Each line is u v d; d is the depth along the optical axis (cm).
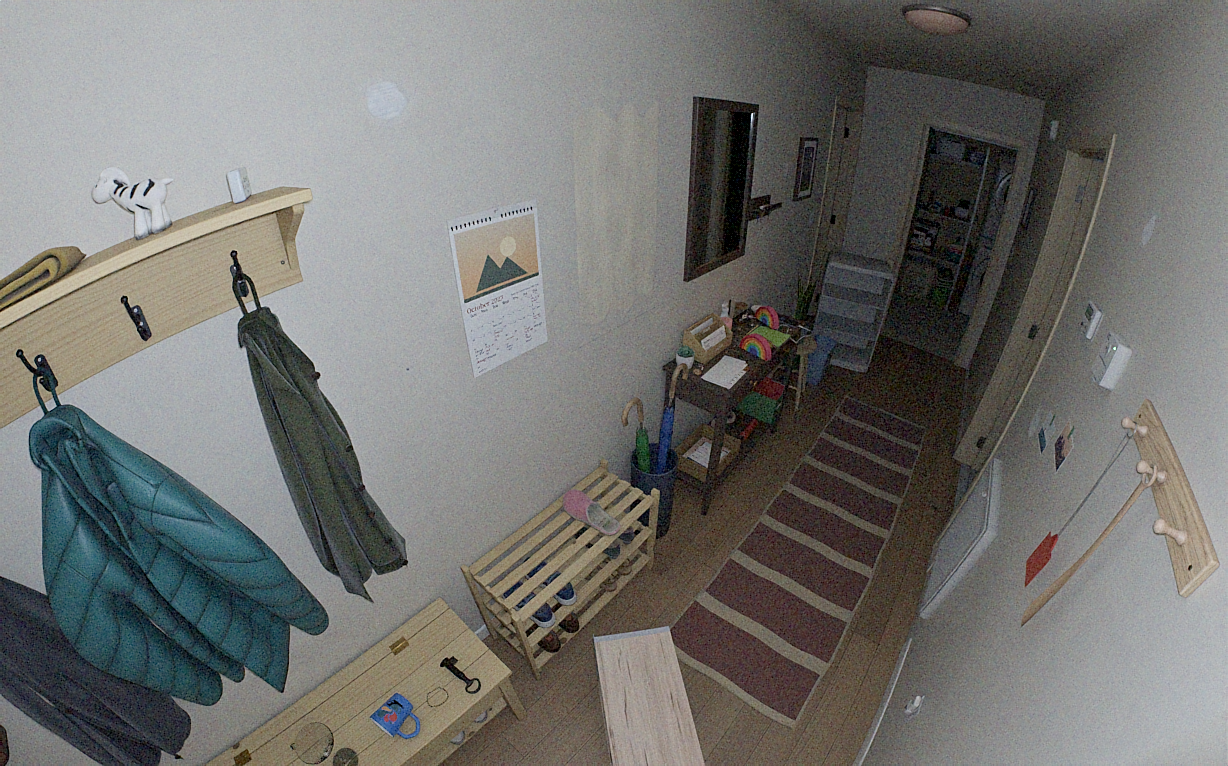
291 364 74.8
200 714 80.7
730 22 147.9
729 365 202.5
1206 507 31.1
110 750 48.3
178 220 54.2
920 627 155.1
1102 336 84.9
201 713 80.9
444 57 81.2
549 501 176.7
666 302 188.7
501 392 135.4
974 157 376.5
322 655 112.0
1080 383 93.5
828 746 133.2
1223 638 20.5
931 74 267.0
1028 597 78.0
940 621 134.5
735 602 189.5
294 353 75.8
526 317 131.1
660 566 207.7
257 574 68.0
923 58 218.6
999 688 68.4
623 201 144.4
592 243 141.2
